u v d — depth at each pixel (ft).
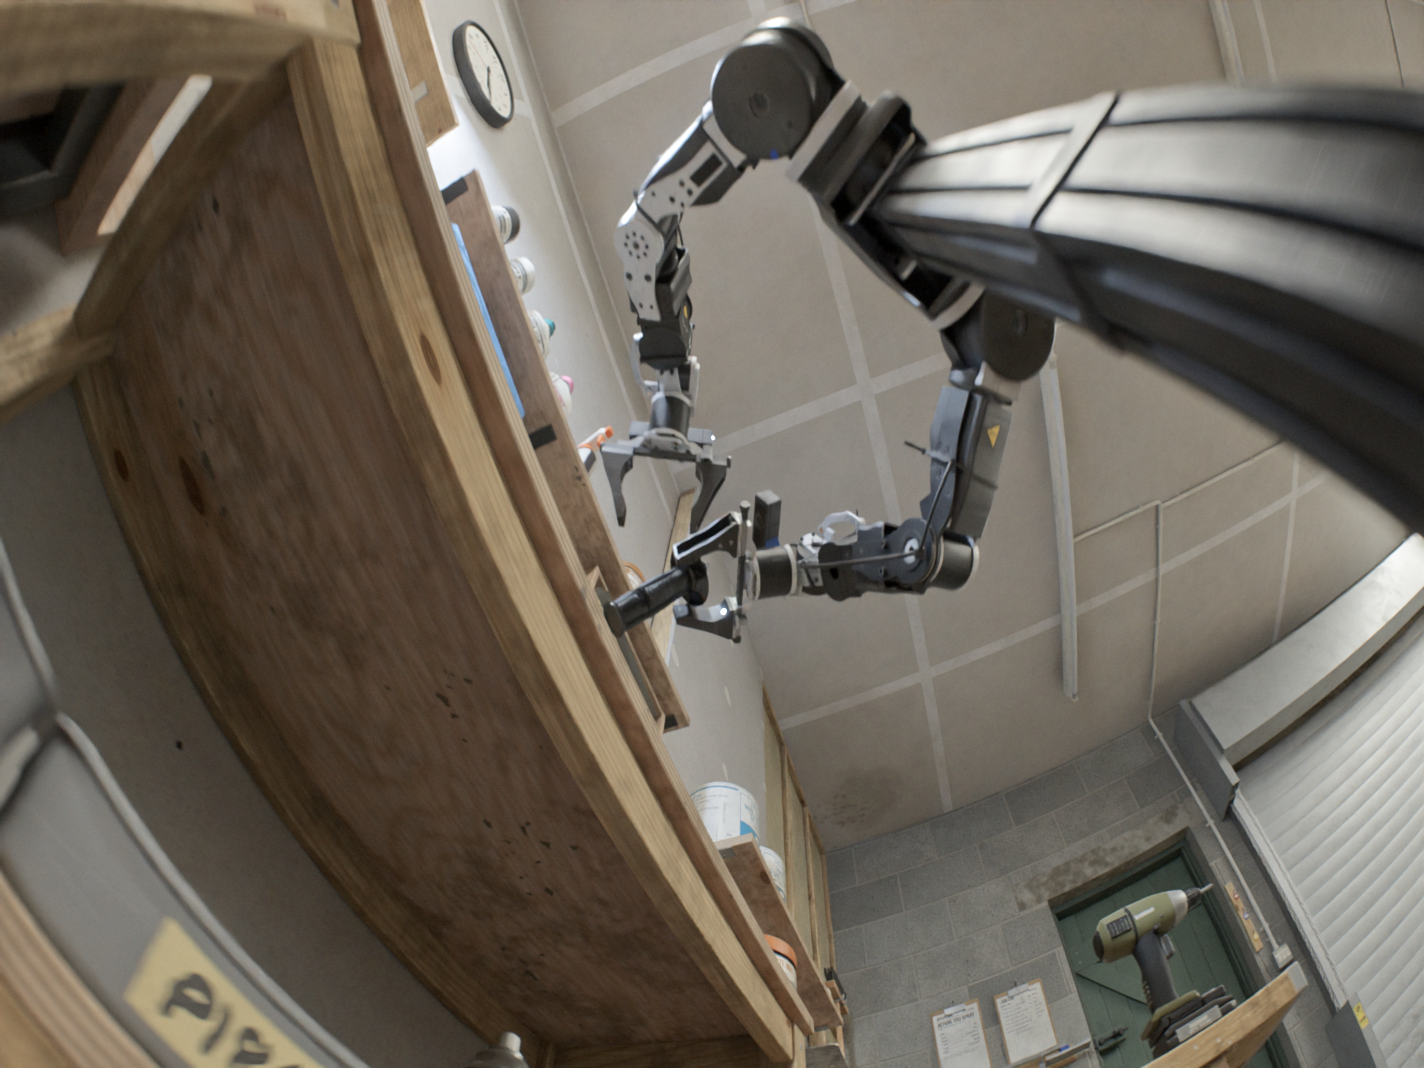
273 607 1.224
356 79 0.772
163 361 0.979
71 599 0.788
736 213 6.425
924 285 1.753
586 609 1.195
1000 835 8.951
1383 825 4.616
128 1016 0.184
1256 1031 1.242
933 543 1.875
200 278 0.916
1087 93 5.673
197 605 1.186
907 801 9.695
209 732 1.181
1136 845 7.506
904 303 6.758
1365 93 0.190
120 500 0.960
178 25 0.377
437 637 1.231
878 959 8.079
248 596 1.216
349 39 0.738
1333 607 7.313
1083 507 7.665
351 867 1.489
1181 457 7.349
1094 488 7.557
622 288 6.737
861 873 9.521
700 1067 1.826
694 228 6.489
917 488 7.600
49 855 0.170
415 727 1.338
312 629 1.242
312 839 1.375
